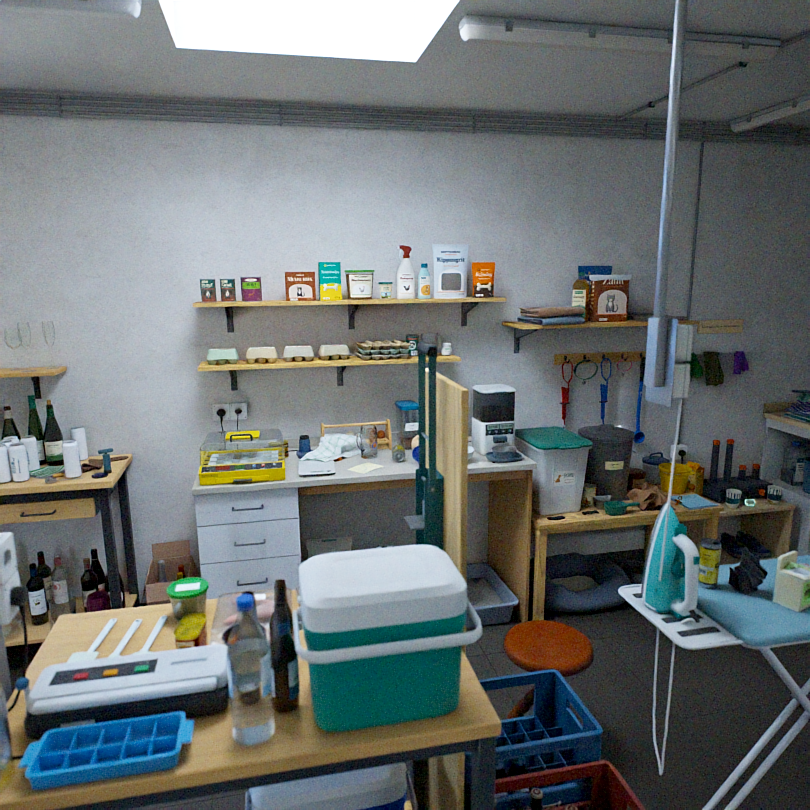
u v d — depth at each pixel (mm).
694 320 3477
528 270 3491
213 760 1164
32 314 3017
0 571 1272
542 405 3671
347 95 2953
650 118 3445
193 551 3409
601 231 3535
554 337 3603
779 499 3697
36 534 3221
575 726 1897
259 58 2447
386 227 3284
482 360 3539
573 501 3278
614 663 2945
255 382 3300
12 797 1085
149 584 3042
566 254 3519
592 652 2268
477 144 3297
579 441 3208
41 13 2016
